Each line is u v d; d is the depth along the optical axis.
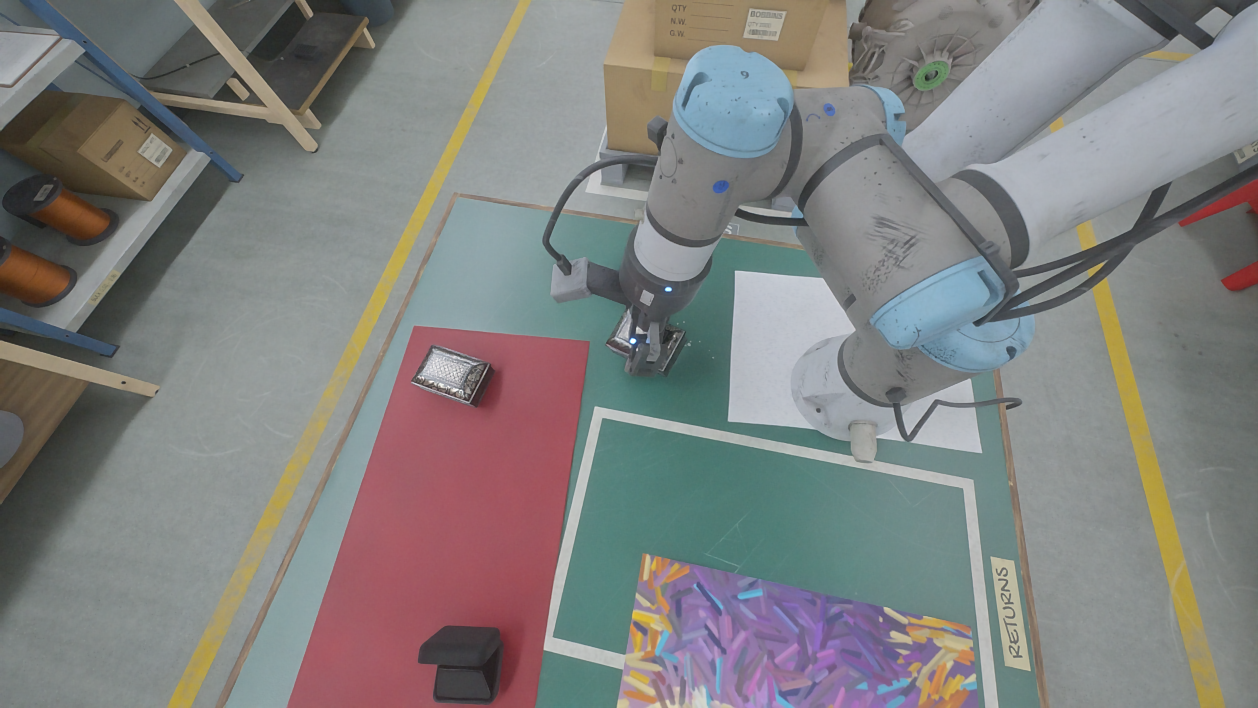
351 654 0.398
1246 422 1.223
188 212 1.579
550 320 0.536
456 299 0.550
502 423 0.483
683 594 0.415
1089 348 1.319
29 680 1.020
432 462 0.467
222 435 1.248
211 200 1.601
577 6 2.047
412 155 1.677
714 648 0.397
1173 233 1.484
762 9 1.058
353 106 1.793
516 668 0.392
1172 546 1.100
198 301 1.428
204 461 1.219
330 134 1.729
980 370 0.298
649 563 0.426
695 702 0.381
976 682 0.386
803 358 0.480
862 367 0.377
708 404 0.491
